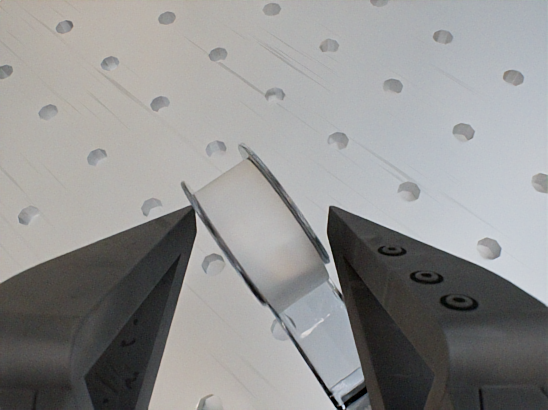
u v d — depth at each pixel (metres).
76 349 0.071
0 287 0.081
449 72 0.302
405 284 0.087
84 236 0.276
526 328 0.073
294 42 0.321
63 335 0.070
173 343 0.248
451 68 0.303
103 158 0.309
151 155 0.294
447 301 0.079
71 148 0.300
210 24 0.333
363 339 0.115
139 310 0.117
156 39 0.331
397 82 0.305
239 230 0.123
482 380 0.072
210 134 0.297
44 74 0.326
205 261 0.268
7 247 0.276
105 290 0.083
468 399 0.071
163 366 0.244
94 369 0.106
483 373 0.072
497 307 0.077
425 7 0.325
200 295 0.257
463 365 0.072
